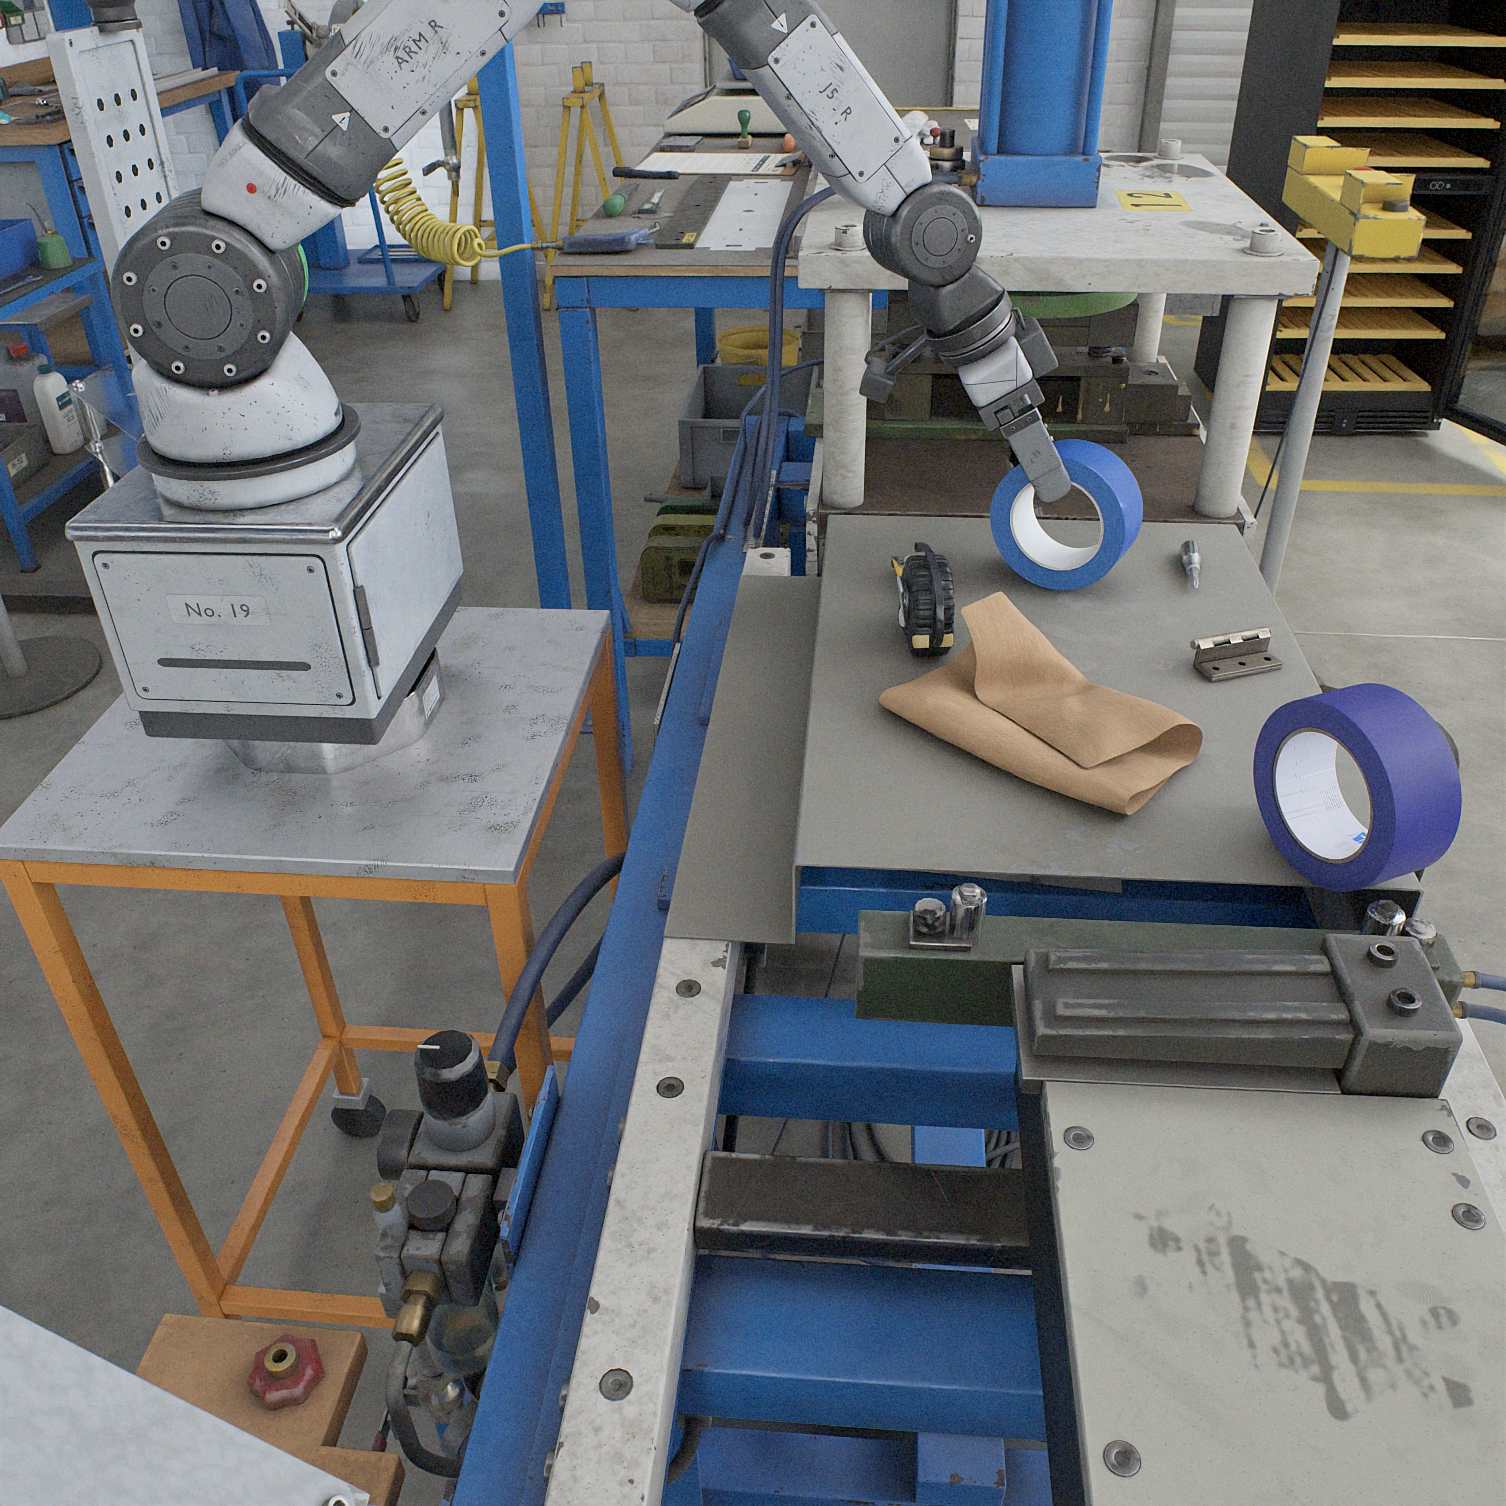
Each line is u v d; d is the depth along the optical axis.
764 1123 1.775
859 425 1.265
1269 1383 0.510
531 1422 0.641
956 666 0.984
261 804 1.027
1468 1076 0.736
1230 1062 0.641
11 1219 1.657
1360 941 0.667
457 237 1.984
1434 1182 0.587
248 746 1.051
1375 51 3.688
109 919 2.145
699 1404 0.684
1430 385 3.802
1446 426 3.922
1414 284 3.804
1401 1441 0.489
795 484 1.535
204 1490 0.348
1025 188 1.304
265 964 2.051
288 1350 0.678
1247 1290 0.545
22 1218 1.658
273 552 0.909
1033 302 1.307
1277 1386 0.509
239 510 0.918
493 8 0.800
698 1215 0.689
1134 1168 0.599
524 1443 0.632
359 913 2.150
